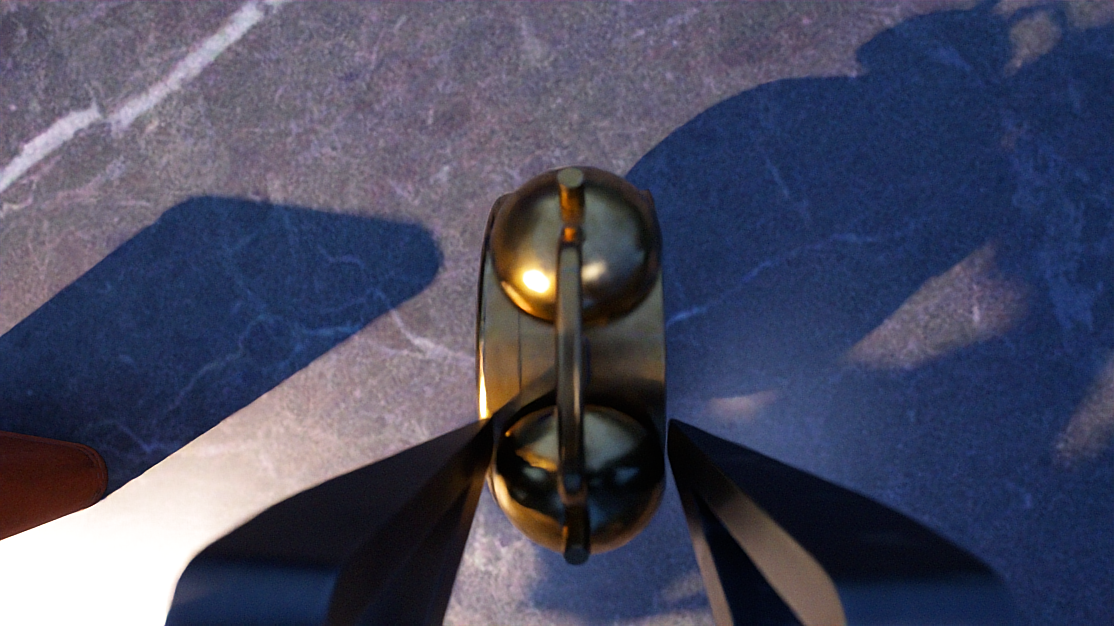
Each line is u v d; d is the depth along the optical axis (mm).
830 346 239
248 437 255
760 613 102
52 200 260
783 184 241
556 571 246
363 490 93
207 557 71
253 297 255
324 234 253
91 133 259
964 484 236
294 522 81
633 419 135
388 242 251
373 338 251
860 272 239
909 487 237
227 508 255
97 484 253
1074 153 234
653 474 132
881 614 64
